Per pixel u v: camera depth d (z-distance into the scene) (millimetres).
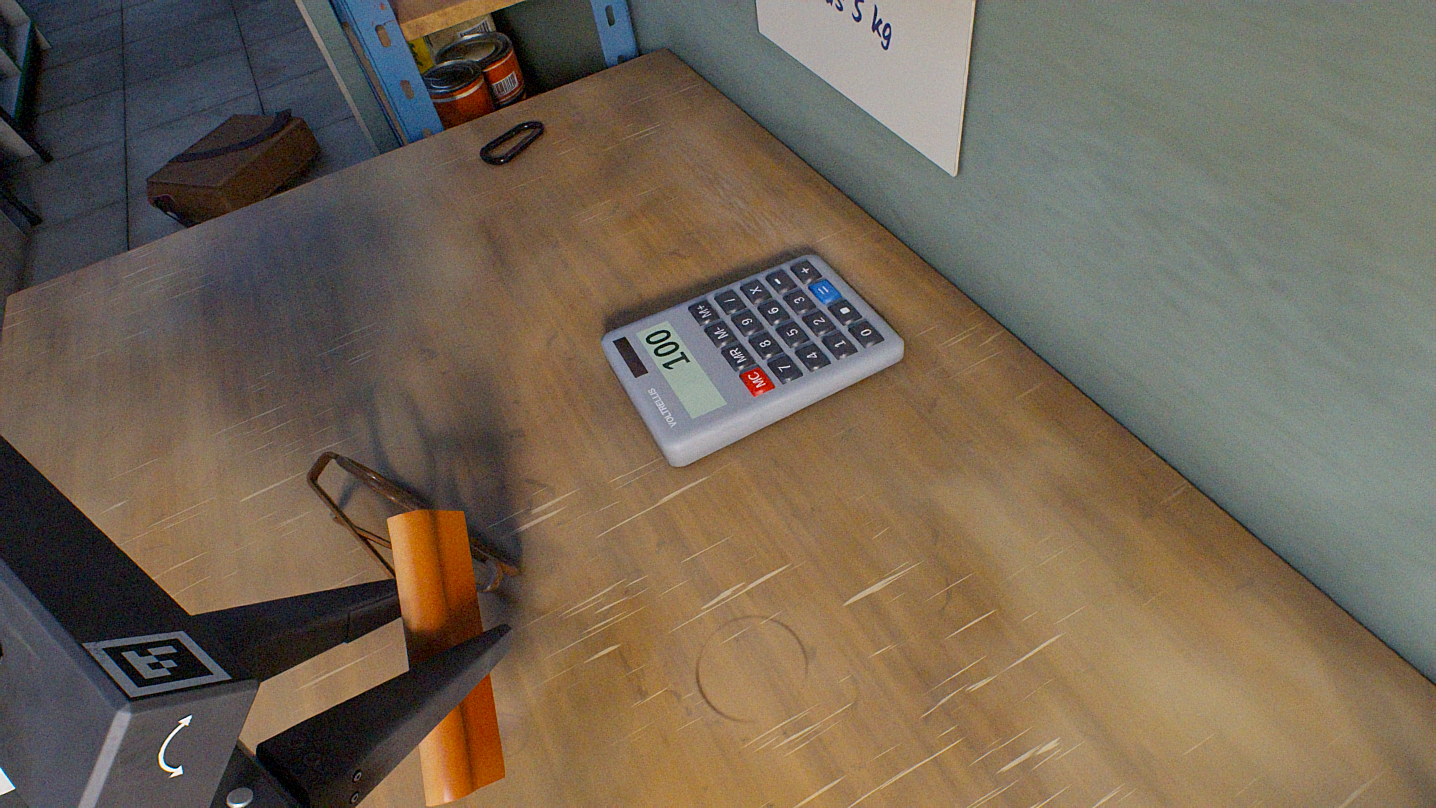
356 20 691
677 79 705
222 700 155
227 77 2698
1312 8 250
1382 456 295
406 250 592
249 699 161
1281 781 299
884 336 455
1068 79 348
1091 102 342
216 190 1975
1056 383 433
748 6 578
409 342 525
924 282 498
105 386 537
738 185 590
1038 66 360
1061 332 428
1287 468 336
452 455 457
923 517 391
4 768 152
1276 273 300
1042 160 384
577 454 445
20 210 2187
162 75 2779
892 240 527
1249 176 293
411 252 590
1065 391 429
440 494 440
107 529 455
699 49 693
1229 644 333
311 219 637
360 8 687
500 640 293
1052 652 341
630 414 459
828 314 471
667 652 364
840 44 486
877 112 483
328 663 382
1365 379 288
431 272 571
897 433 426
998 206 429
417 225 611
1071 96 350
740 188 587
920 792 312
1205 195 313
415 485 446
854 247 528
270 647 263
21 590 159
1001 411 426
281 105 2508
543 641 375
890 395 443
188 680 152
